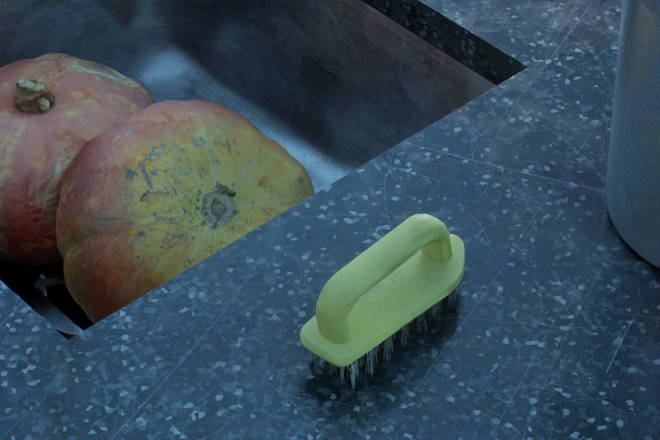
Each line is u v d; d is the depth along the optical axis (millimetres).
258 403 845
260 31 1291
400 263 858
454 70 1145
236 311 894
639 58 878
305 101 1287
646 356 891
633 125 906
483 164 1006
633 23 876
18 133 1142
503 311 909
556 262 943
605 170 1010
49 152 1135
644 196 922
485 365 877
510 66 1098
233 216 1095
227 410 840
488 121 1038
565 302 919
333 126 1274
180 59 1367
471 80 1137
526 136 1030
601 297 924
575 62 1094
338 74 1242
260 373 861
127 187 1061
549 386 869
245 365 864
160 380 852
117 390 845
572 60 1095
